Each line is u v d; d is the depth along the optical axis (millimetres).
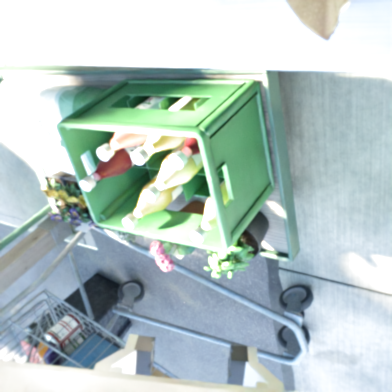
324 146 1421
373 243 1530
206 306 2201
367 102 1280
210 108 1041
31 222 1791
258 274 1893
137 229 1236
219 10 364
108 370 243
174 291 2264
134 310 2562
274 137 1169
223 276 2012
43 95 1393
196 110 1048
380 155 1347
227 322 2189
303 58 352
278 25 348
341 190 1478
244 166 1119
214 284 1766
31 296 3153
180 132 961
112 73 1317
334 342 1896
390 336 1724
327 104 1340
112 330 2502
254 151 1150
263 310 1700
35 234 2299
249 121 1109
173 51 406
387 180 1380
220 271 1235
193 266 2078
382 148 1332
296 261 1748
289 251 1361
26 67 1530
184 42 396
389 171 1361
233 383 266
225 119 1007
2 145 2288
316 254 1680
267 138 1182
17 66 1565
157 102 1180
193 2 371
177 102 1148
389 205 1423
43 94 1395
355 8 315
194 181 1309
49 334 1636
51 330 1651
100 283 2479
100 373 228
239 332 2186
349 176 1436
